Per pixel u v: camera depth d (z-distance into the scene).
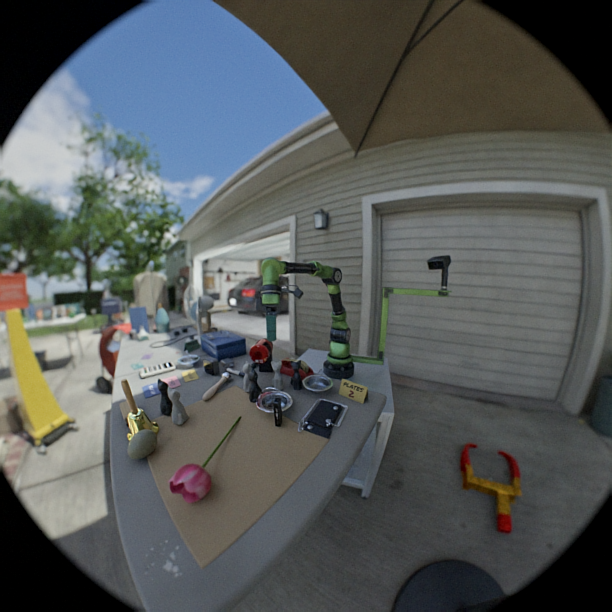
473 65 0.249
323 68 0.408
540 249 0.978
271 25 0.203
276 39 0.257
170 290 8.111
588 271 0.638
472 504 0.459
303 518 0.190
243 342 0.908
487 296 1.385
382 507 0.587
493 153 0.950
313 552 0.394
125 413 0.311
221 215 3.958
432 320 1.770
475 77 0.292
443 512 0.477
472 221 1.377
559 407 0.791
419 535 0.403
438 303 1.715
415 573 0.236
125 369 0.575
